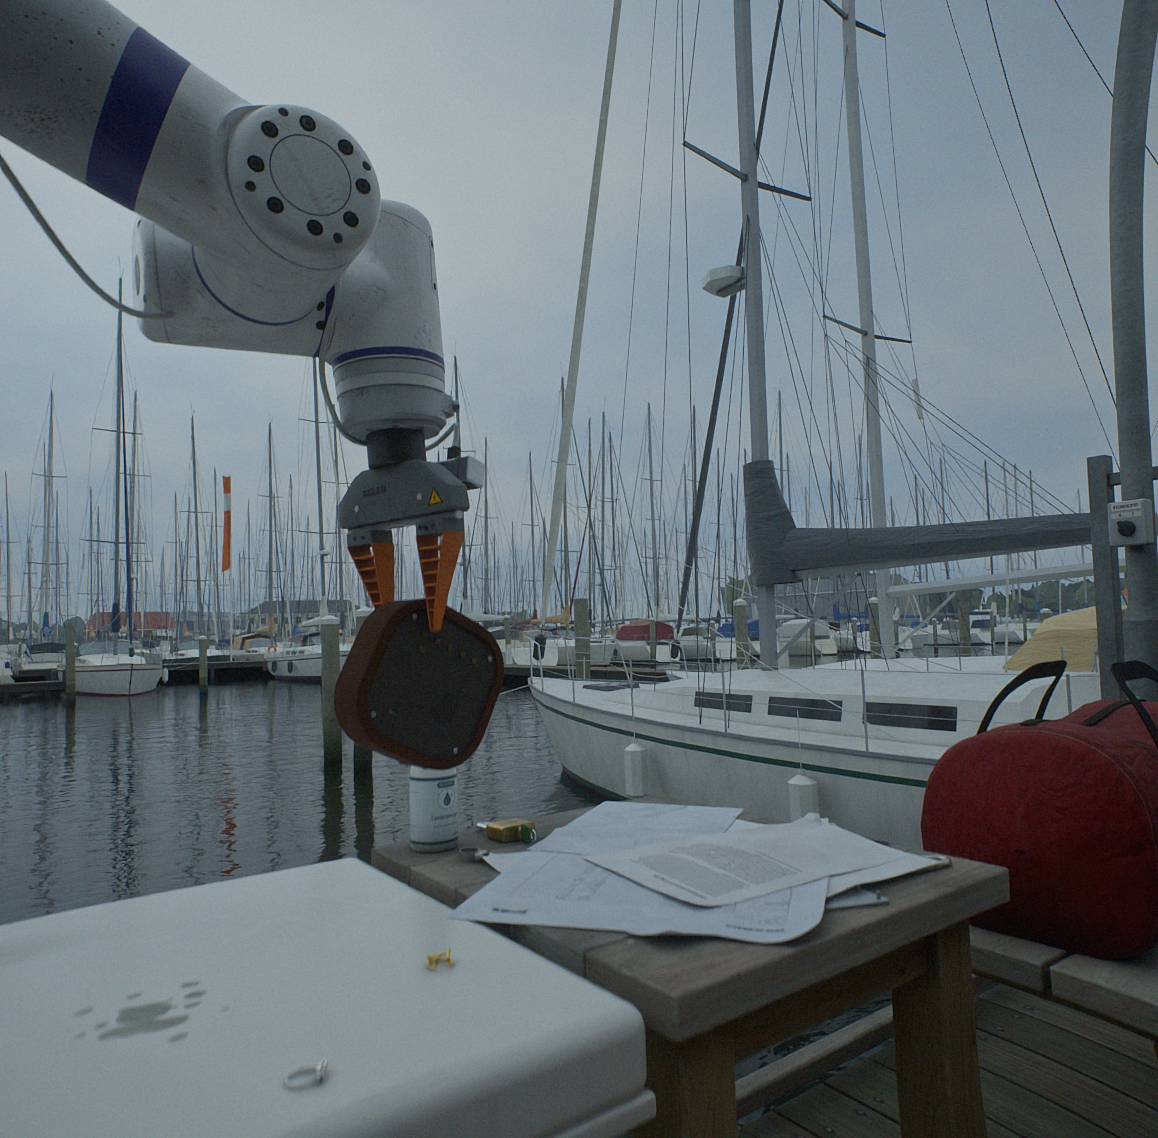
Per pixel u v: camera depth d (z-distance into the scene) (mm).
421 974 641
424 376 728
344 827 8373
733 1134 657
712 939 698
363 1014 575
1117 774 1002
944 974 845
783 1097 3366
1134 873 979
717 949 676
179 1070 509
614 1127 553
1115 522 2239
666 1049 643
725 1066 657
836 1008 765
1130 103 2303
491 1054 518
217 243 543
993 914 1094
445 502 709
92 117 484
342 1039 540
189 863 7155
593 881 862
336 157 538
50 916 804
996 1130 1432
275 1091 480
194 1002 600
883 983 809
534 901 805
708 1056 647
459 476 775
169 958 686
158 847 7739
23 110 481
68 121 484
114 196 524
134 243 656
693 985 609
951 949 855
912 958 840
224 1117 458
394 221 720
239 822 8729
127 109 487
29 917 5887
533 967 649
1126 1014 931
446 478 720
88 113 483
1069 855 1020
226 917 784
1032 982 1003
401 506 733
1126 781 997
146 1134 451
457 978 632
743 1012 632
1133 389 2256
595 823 1121
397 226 721
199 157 506
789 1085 1464
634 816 1157
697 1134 635
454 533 723
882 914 747
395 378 713
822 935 700
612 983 649
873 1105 1490
